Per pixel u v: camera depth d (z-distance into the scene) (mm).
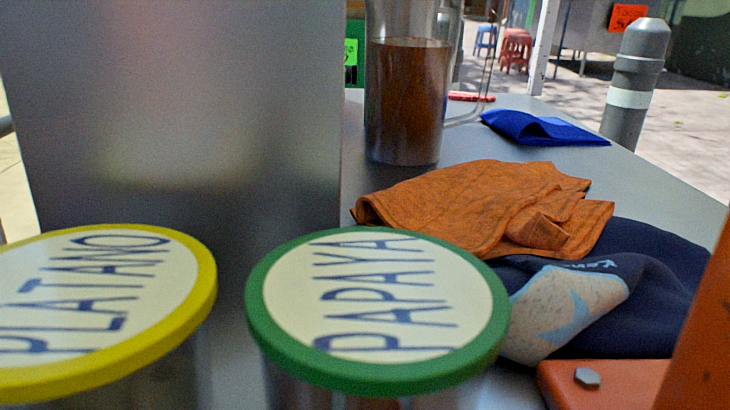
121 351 182
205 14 260
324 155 296
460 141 719
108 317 199
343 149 661
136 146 287
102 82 271
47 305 205
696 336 180
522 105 956
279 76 275
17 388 167
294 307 211
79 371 173
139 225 272
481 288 230
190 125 284
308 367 181
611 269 315
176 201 303
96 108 277
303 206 310
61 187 295
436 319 207
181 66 270
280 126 287
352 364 181
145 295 214
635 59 1442
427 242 269
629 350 301
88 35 261
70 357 178
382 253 256
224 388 271
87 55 265
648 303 329
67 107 275
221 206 306
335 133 291
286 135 290
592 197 546
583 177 603
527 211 431
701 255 384
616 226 418
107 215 304
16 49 261
